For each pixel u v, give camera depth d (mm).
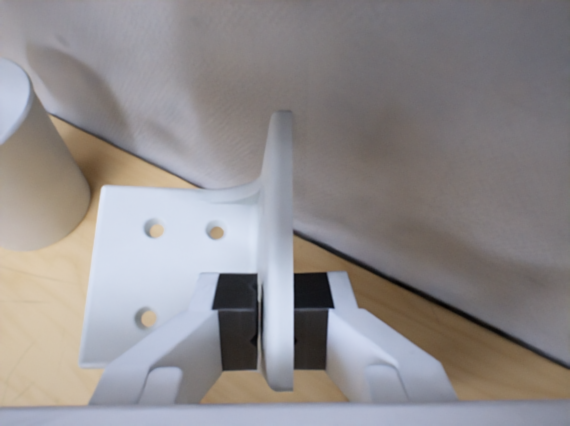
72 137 261
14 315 199
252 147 180
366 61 115
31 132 174
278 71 136
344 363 86
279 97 146
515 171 117
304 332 90
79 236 221
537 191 118
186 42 149
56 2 174
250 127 169
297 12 114
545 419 52
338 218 188
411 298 195
